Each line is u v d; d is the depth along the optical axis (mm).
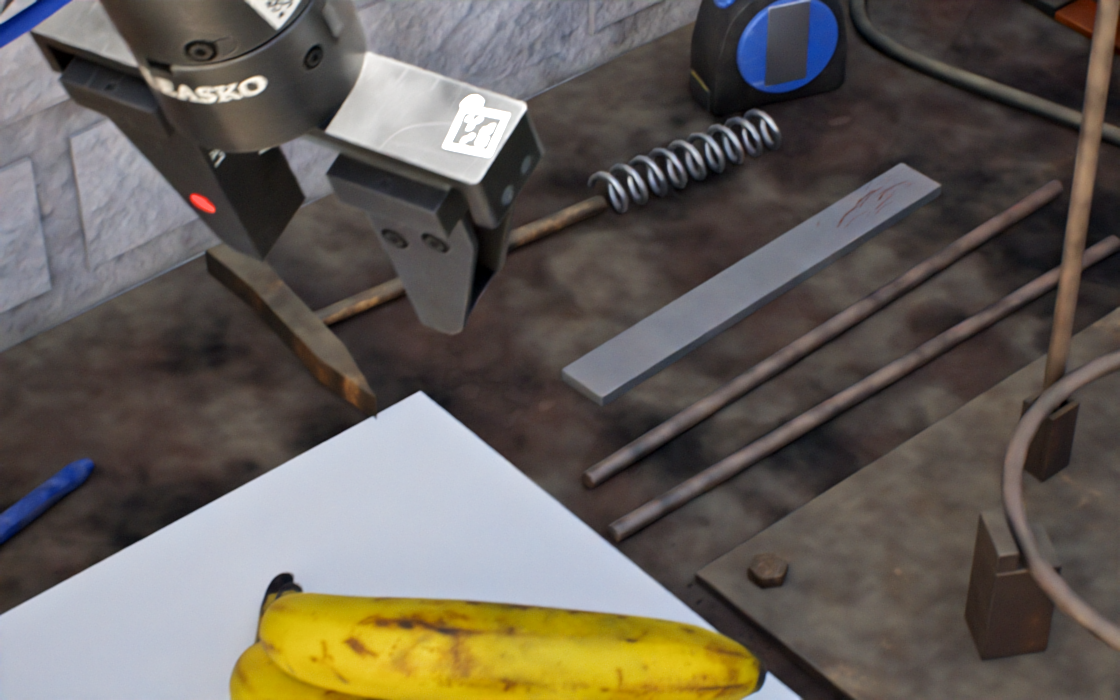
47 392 1079
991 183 1190
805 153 1209
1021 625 938
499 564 996
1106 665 944
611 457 1035
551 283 1134
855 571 984
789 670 953
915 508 1011
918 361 1082
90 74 690
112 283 1161
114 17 613
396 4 1187
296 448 1051
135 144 723
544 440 1054
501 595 983
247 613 976
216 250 1131
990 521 924
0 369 1091
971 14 1303
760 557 982
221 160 713
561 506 1021
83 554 1004
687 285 1132
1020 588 924
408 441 1051
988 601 929
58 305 1145
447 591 985
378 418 1063
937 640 956
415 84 647
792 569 986
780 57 1216
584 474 1029
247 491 1029
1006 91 1234
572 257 1148
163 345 1103
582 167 1201
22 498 1016
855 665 946
